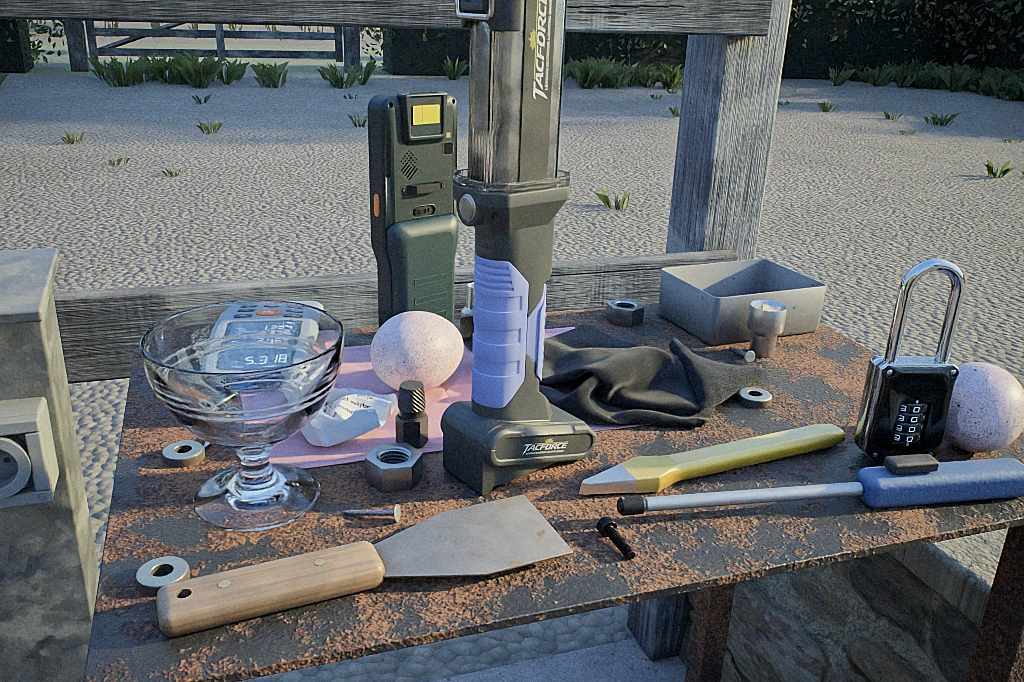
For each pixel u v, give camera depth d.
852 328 2.873
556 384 0.660
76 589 0.870
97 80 9.193
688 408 0.614
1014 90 10.463
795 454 0.569
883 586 0.944
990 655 0.606
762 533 0.488
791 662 1.095
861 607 0.991
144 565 0.433
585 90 9.949
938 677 0.887
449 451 0.531
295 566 0.422
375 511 0.487
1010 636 0.589
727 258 1.120
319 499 0.505
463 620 0.412
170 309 0.919
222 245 3.537
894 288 3.300
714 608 0.970
